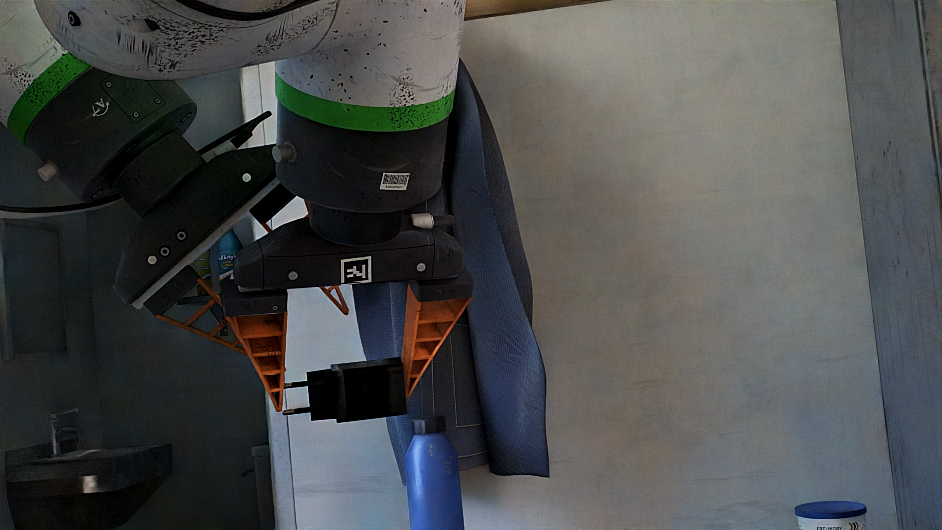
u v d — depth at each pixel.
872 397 1.696
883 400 1.684
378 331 1.775
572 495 1.762
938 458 1.404
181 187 0.687
